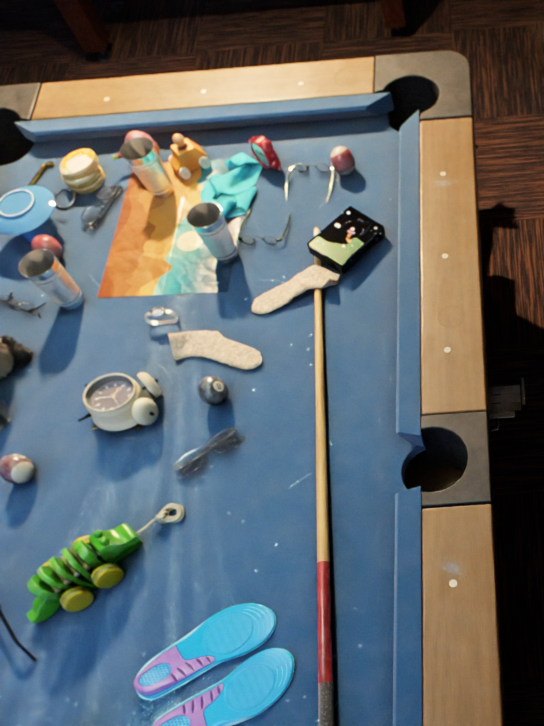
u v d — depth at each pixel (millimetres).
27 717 1030
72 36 2921
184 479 1177
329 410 1219
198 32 2894
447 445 1197
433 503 1089
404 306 1250
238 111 1477
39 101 1518
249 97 1492
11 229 1338
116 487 1177
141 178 1386
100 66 2834
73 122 1487
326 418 1213
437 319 1234
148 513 1155
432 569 1048
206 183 1454
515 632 1828
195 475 1180
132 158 1383
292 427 1209
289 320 1302
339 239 1331
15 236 1420
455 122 1433
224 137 1509
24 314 1337
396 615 1023
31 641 1076
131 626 1078
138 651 1062
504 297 2271
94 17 2720
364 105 1467
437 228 1320
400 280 1274
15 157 1612
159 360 1279
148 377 1207
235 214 1412
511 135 2569
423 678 985
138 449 1205
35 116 1499
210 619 1070
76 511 1162
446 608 1023
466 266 1279
